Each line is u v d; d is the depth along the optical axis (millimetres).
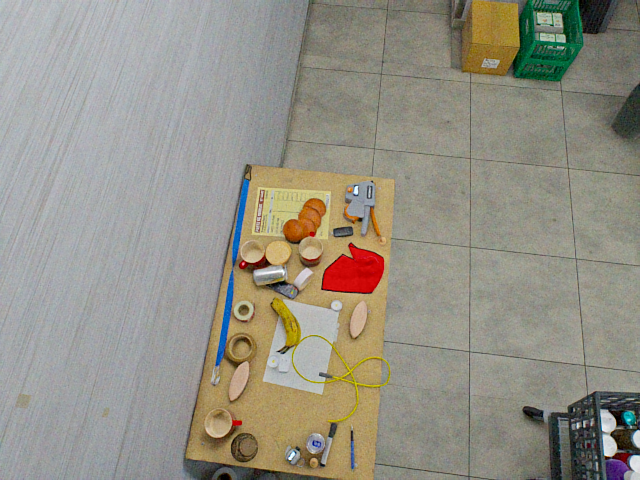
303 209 1832
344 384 1626
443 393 2431
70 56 717
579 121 3056
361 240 1828
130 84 913
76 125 752
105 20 801
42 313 719
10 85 600
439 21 3394
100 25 787
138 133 970
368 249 1813
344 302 1735
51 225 717
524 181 2894
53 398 772
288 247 1751
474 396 2424
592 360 2485
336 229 1833
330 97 3148
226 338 1688
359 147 3000
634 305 2594
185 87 1200
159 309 1192
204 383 1632
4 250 623
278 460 1538
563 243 2737
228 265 1794
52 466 791
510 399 2416
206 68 1344
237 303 1696
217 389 1624
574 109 3092
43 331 726
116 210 914
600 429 1589
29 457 725
